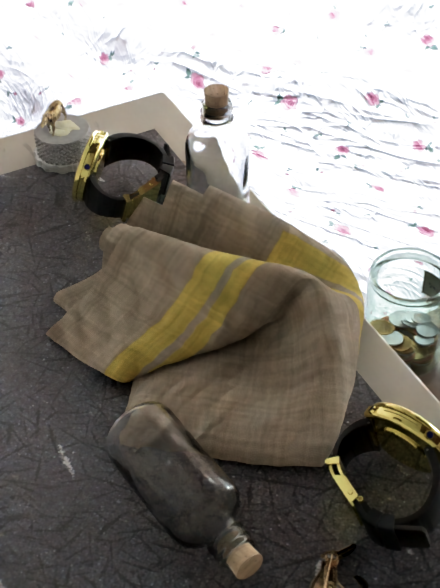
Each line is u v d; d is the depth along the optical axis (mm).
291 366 607
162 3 1777
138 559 535
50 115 750
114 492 565
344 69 1534
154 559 535
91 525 550
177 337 613
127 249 643
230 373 610
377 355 636
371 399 608
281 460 570
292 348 612
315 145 1482
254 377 609
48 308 667
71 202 743
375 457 578
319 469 573
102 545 542
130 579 527
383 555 534
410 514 551
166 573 529
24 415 605
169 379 608
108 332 634
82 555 538
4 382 623
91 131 810
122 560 535
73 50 1654
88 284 677
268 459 572
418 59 1604
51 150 758
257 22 1729
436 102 1502
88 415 604
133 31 1639
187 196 670
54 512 557
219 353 623
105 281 648
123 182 758
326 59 1645
